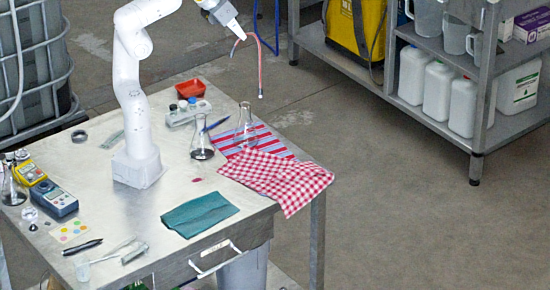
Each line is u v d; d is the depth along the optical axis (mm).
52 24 4675
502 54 4636
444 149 4954
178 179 3458
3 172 3489
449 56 4623
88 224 3282
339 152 4940
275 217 4579
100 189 3418
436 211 4603
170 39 5744
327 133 5058
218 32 5797
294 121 5137
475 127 4589
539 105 4926
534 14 4780
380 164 4867
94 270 3119
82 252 3181
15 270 4317
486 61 4392
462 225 4528
